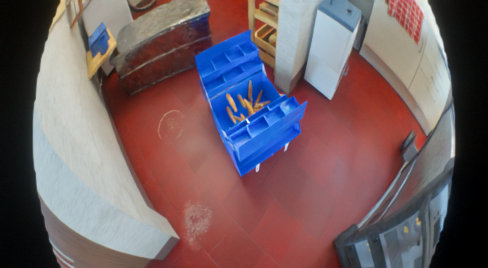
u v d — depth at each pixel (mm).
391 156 941
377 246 429
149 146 1050
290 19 805
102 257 415
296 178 939
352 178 912
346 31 762
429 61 601
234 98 1075
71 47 498
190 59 1262
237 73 1033
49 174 130
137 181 900
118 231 406
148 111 1167
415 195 271
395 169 897
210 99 994
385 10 850
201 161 1000
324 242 783
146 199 850
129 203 492
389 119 1070
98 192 306
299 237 809
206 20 1087
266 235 825
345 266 614
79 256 282
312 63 1079
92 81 905
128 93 1222
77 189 231
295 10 750
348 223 807
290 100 870
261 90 1141
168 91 1231
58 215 160
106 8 981
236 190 927
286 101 855
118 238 415
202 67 978
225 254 792
